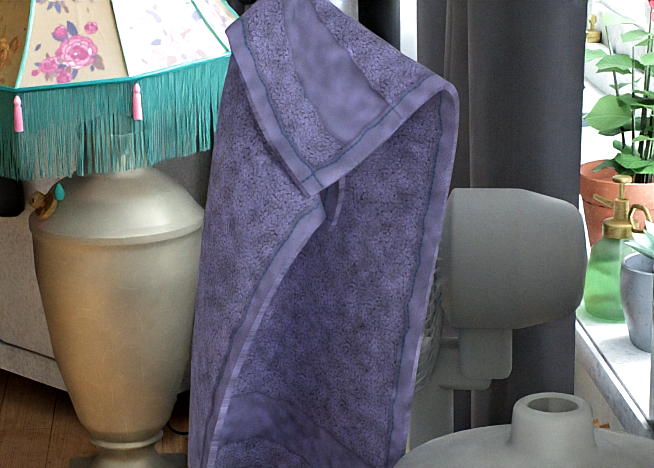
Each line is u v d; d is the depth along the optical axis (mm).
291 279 1064
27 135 3306
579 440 971
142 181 3498
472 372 1430
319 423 1086
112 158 3291
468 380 1436
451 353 1432
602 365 1928
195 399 1023
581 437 971
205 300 1000
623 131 2234
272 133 951
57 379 4130
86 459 3800
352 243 1025
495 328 1419
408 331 1015
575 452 971
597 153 2449
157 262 3464
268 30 951
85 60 3281
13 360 4229
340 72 976
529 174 1655
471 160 1658
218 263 983
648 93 2156
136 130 3277
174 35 3329
